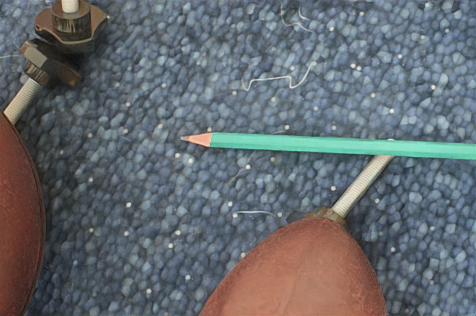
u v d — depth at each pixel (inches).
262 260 13.11
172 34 17.08
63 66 15.96
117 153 16.51
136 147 16.54
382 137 16.54
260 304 12.49
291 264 12.91
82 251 16.07
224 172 16.41
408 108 16.68
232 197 16.29
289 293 12.59
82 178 16.40
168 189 16.34
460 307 15.77
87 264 16.01
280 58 16.94
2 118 14.57
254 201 16.27
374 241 16.07
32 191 14.47
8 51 17.03
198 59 16.95
